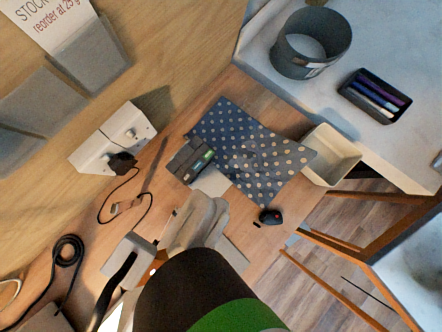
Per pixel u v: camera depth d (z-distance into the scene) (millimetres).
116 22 129
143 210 334
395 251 311
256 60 388
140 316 80
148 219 330
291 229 313
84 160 191
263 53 391
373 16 395
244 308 64
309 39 392
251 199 325
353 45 382
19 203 187
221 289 75
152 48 175
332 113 353
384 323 1002
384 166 339
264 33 402
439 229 314
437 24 381
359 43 382
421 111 344
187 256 102
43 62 111
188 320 62
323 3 390
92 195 323
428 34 378
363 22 393
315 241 456
